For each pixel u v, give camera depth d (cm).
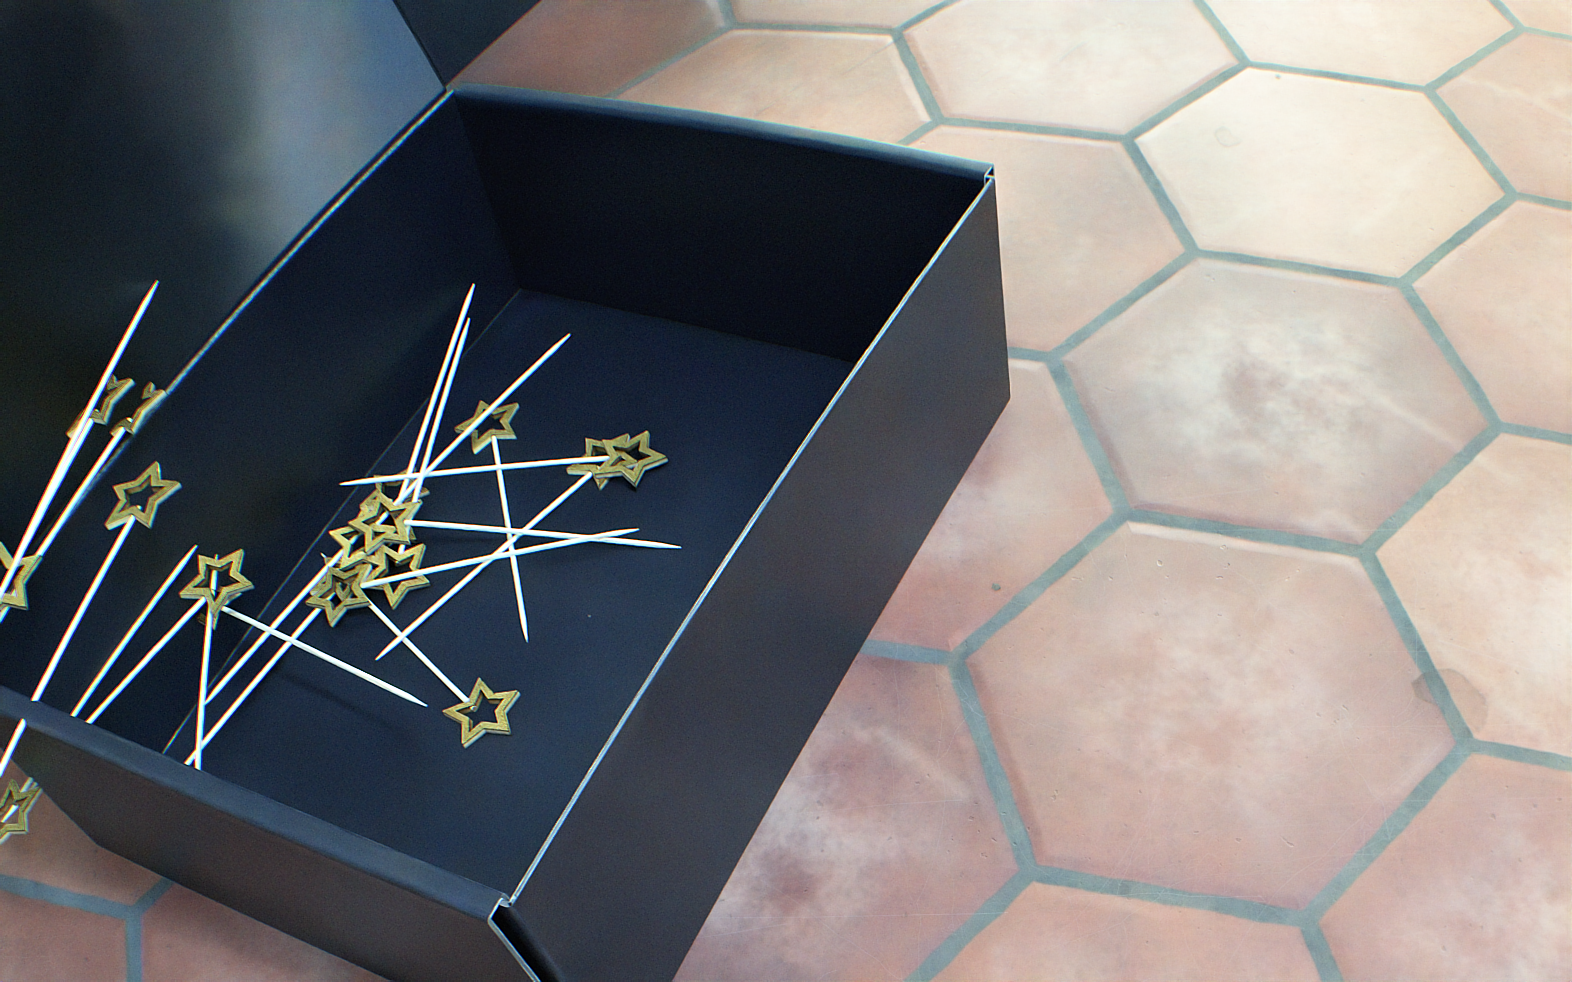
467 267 62.6
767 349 64.2
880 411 51.1
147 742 54.5
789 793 54.4
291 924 50.2
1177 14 76.2
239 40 46.8
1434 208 68.5
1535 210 68.6
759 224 58.4
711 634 45.5
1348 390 63.0
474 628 57.8
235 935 52.1
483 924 39.9
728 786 50.2
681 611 57.9
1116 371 63.5
